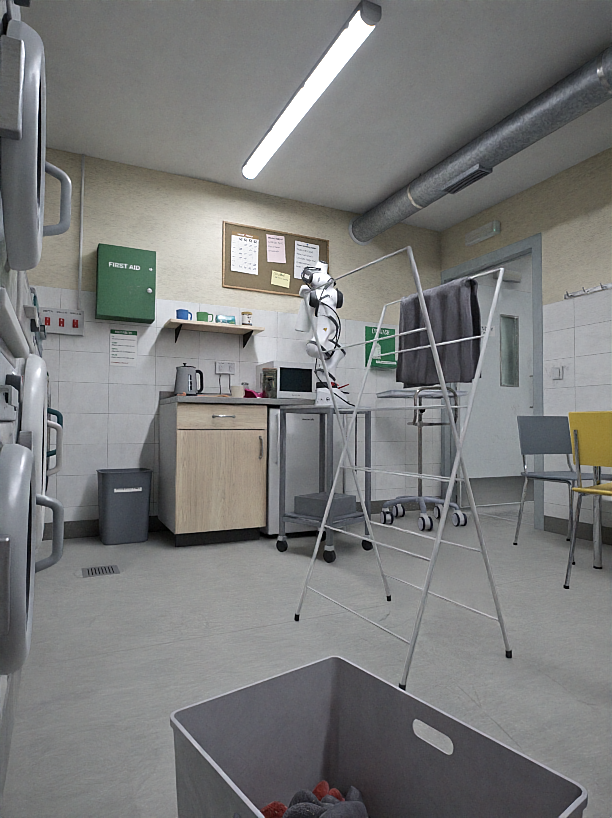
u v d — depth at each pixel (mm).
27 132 660
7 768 1069
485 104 2793
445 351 1828
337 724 1024
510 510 4464
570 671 1519
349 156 3356
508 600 2147
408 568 2627
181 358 3596
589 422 2250
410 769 876
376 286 4326
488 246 4123
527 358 4937
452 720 820
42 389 1206
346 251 4206
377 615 1971
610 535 3153
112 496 3074
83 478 3300
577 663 1571
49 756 1111
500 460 4756
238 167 3509
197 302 3655
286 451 3291
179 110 2868
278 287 3921
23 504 680
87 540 3203
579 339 3379
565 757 1119
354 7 2145
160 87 2670
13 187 675
